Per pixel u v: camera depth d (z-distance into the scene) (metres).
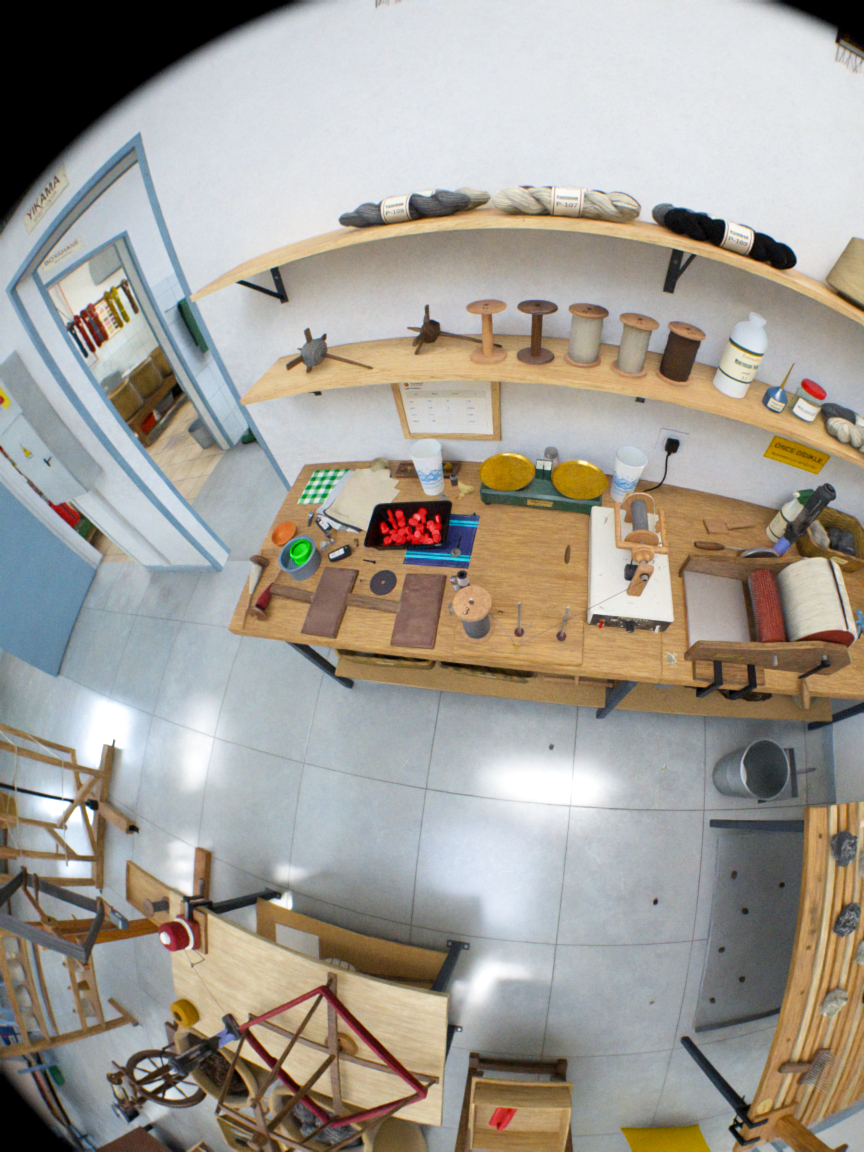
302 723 1.591
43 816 1.084
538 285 0.615
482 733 1.624
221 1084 0.486
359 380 0.659
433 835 1.452
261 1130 0.195
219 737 1.527
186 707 1.565
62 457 0.684
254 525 2.017
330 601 0.927
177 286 1.066
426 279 0.597
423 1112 0.549
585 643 0.925
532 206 0.360
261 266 0.365
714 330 0.648
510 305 0.666
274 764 1.508
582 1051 1.083
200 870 1.223
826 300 0.367
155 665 1.635
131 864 0.895
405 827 1.457
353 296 0.615
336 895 1.316
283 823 1.411
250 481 2.173
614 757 1.605
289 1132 0.426
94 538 2.022
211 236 0.337
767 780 1.411
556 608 0.957
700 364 0.732
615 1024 1.141
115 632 1.693
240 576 1.874
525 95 0.193
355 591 0.955
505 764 1.579
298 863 1.351
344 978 0.726
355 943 1.119
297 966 0.720
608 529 0.968
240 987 0.651
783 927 1.291
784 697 1.520
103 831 1.190
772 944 1.261
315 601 0.923
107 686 1.548
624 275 0.569
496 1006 1.172
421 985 1.075
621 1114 0.906
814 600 0.777
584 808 1.521
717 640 0.902
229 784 1.447
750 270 0.373
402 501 1.074
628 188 0.377
